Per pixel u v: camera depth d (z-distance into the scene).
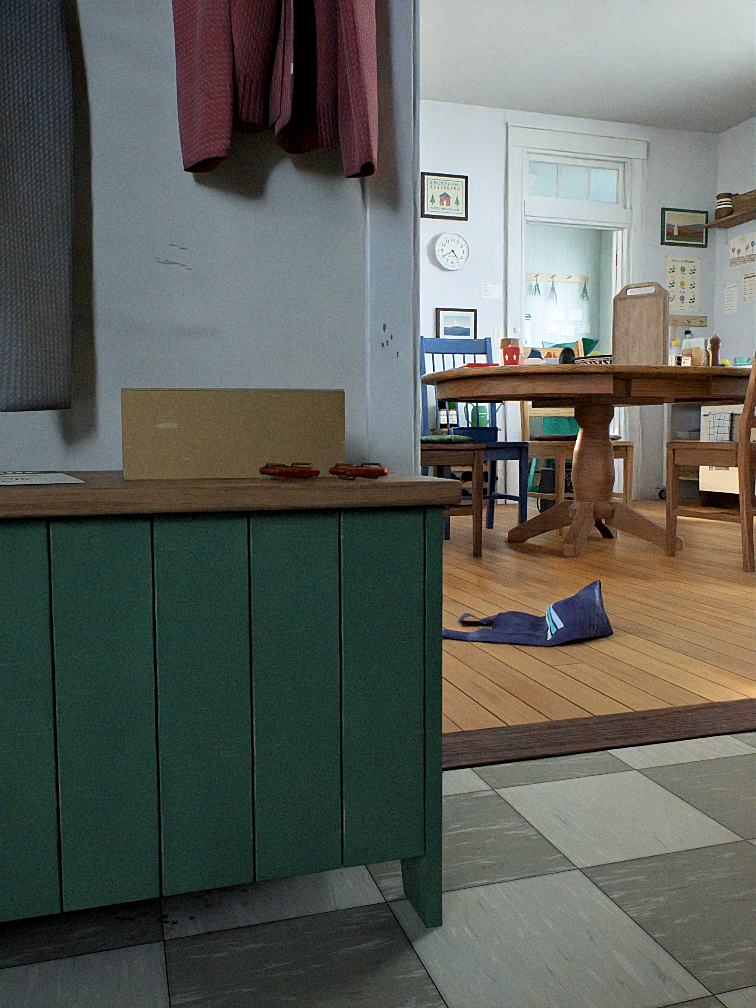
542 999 0.743
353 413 1.180
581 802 1.140
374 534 0.805
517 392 3.221
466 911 0.881
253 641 0.779
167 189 1.087
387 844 0.832
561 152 6.050
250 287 1.126
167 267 1.094
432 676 0.833
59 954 0.811
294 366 1.151
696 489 6.569
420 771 0.836
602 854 0.999
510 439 6.068
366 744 0.818
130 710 0.750
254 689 0.782
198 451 0.842
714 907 0.886
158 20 1.069
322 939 0.833
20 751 0.726
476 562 3.296
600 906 0.889
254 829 0.795
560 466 4.118
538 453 4.314
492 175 5.909
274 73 1.038
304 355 1.154
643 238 6.262
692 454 3.272
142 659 0.750
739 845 1.019
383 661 0.817
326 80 1.058
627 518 3.665
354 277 1.167
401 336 1.174
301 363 1.154
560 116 6.027
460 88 5.548
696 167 6.381
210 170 1.062
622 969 0.784
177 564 0.753
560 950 0.813
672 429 6.486
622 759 1.291
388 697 0.821
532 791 1.176
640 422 6.365
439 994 0.750
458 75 5.347
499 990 0.755
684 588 2.718
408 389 1.182
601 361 3.544
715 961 0.795
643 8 4.518
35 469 1.065
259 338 1.135
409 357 1.179
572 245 8.991
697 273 6.448
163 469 0.837
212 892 0.920
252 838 0.792
